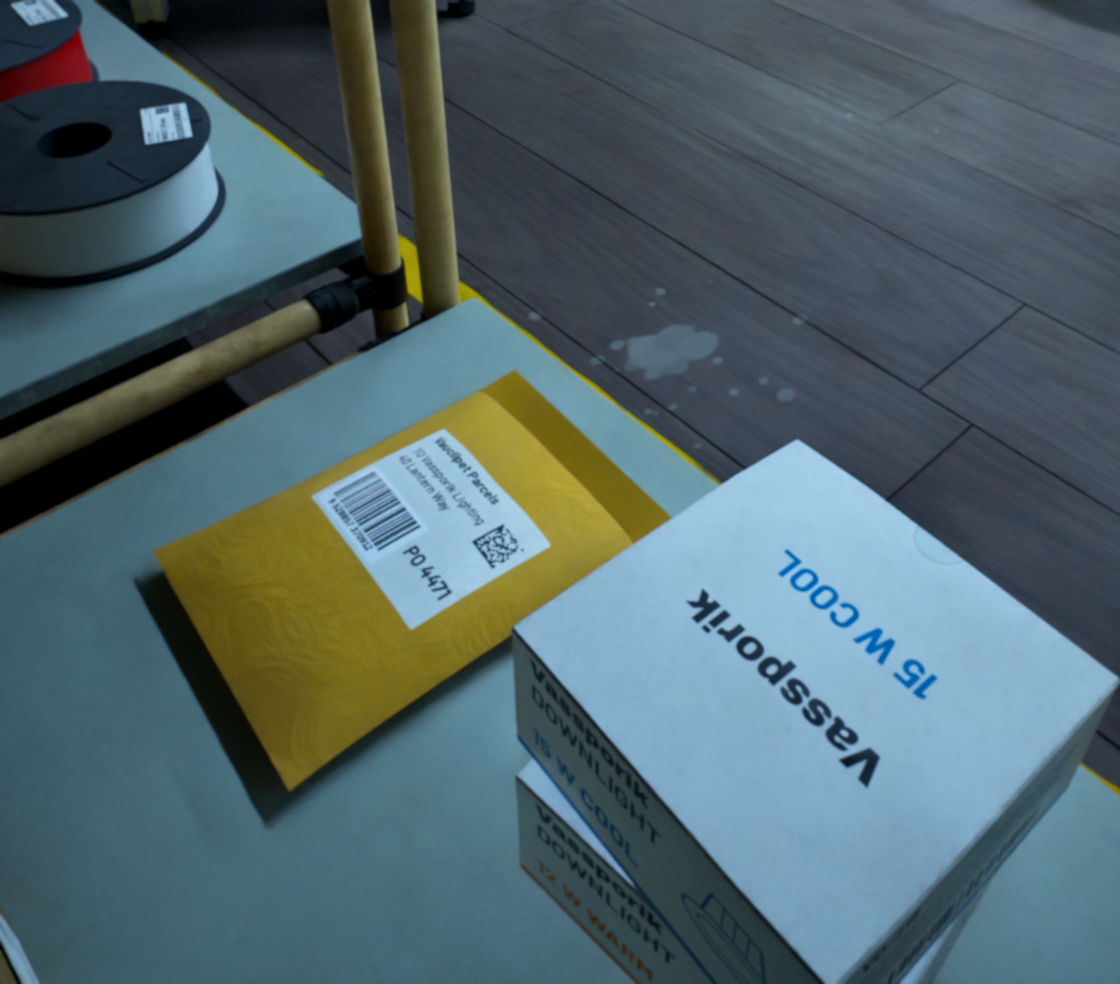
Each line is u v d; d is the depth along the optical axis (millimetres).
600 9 1622
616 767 377
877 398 964
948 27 1606
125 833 490
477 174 1244
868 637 410
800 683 394
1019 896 479
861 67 1491
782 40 1554
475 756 524
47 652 562
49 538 620
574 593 422
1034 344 1030
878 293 1086
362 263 876
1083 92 1450
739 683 393
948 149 1319
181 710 538
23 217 774
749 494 465
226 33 1521
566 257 1120
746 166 1274
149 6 1482
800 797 360
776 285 1092
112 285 807
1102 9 1675
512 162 1267
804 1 1668
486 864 484
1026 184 1260
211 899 469
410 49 682
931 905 351
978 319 1058
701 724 380
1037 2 1690
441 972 449
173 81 1065
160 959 450
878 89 1440
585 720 383
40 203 773
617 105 1385
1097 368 1005
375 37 1524
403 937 459
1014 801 365
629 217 1182
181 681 551
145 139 846
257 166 945
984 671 400
